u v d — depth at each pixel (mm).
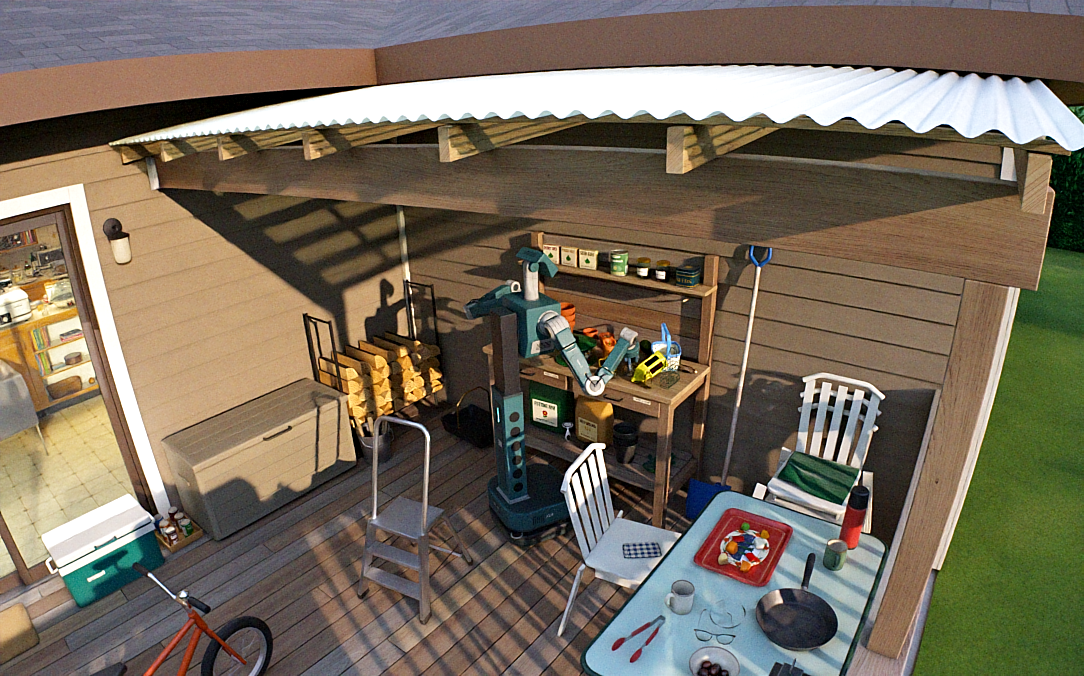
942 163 2498
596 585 3162
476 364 4807
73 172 2868
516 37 2975
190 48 2856
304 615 2980
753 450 3569
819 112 1013
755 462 3579
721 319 3434
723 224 1368
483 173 1746
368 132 2091
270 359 4123
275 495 3755
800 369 3235
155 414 3532
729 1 2464
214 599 3057
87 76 2377
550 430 4092
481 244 4355
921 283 2715
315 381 4276
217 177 2737
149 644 2729
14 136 2570
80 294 3062
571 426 3902
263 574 3255
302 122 1852
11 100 2138
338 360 4465
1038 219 974
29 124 2617
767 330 3285
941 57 1923
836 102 1121
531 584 3187
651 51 2589
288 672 2639
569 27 2783
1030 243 995
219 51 2900
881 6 1985
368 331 4778
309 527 3650
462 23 3537
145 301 3352
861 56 2093
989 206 1023
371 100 2315
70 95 2339
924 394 2862
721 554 2273
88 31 2846
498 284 4383
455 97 1948
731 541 2335
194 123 2994
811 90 1439
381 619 2966
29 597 2935
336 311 4491
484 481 4083
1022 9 1742
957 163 2458
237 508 3546
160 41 2881
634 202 1488
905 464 3027
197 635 2240
